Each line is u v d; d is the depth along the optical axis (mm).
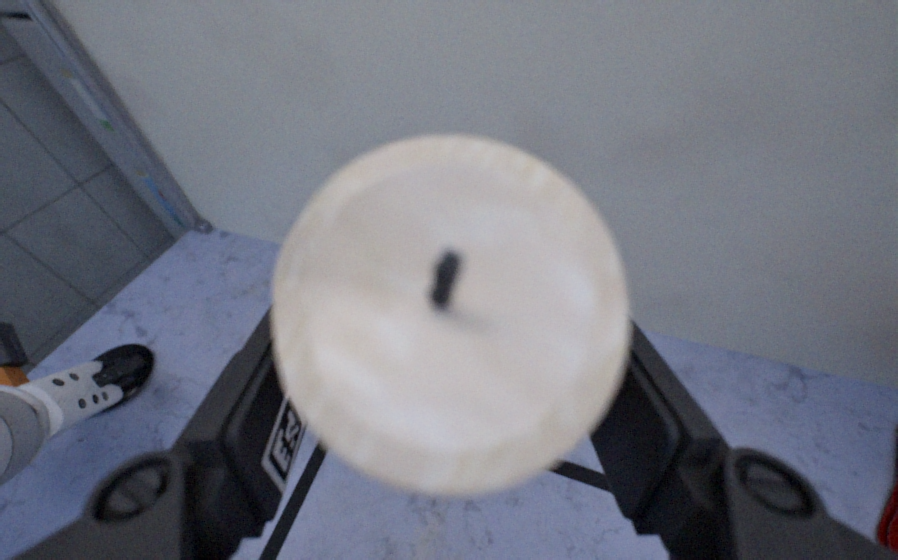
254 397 65
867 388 433
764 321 421
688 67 271
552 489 374
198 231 658
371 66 348
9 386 273
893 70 238
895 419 409
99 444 418
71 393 301
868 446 391
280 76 388
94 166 1039
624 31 267
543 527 353
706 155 311
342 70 361
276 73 387
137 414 440
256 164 503
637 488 69
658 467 63
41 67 830
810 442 396
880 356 405
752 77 263
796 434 402
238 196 572
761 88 266
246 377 67
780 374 448
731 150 302
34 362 1004
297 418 85
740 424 411
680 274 410
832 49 239
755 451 58
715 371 453
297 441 85
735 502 51
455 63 322
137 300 560
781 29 240
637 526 73
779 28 240
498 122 349
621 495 75
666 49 267
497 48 302
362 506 369
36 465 405
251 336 77
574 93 309
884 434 399
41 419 276
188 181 586
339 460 399
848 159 281
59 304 1030
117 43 426
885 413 414
